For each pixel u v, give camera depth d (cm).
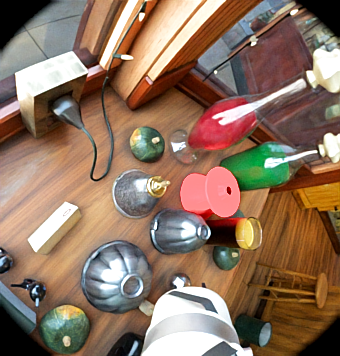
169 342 10.8
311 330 137.4
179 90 51.4
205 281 42.5
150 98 42.1
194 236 30.7
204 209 41.6
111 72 33.6
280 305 178.3
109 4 22.3
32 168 27.6
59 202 29.0
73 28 134.5
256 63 233.3
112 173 35.2
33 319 20.8
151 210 37.5
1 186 24.6
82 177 31.9
